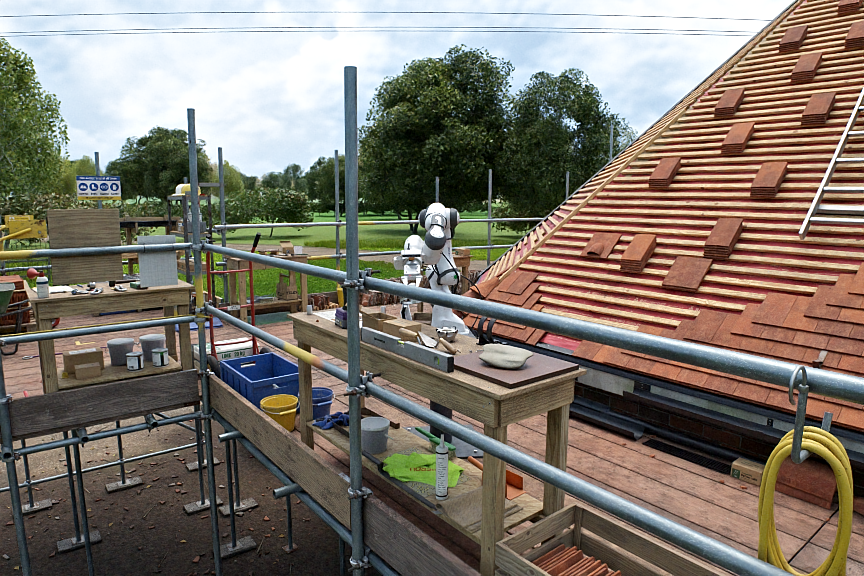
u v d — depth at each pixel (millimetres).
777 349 3032
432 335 2594
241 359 4071
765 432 2886
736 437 3252
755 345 3121
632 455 3173
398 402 2114
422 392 2158
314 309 7132
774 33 5206
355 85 2102
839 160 3597
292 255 6640
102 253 3503
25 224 4856
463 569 1888
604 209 4774
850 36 4430
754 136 4369
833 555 1077
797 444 1033
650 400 3284
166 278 3802
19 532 3325
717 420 2977
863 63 4263
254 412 3304
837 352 2837
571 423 3639
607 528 1989
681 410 3139
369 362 2442
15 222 4807
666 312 3704
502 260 7149
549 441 2146
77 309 3559
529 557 1955
